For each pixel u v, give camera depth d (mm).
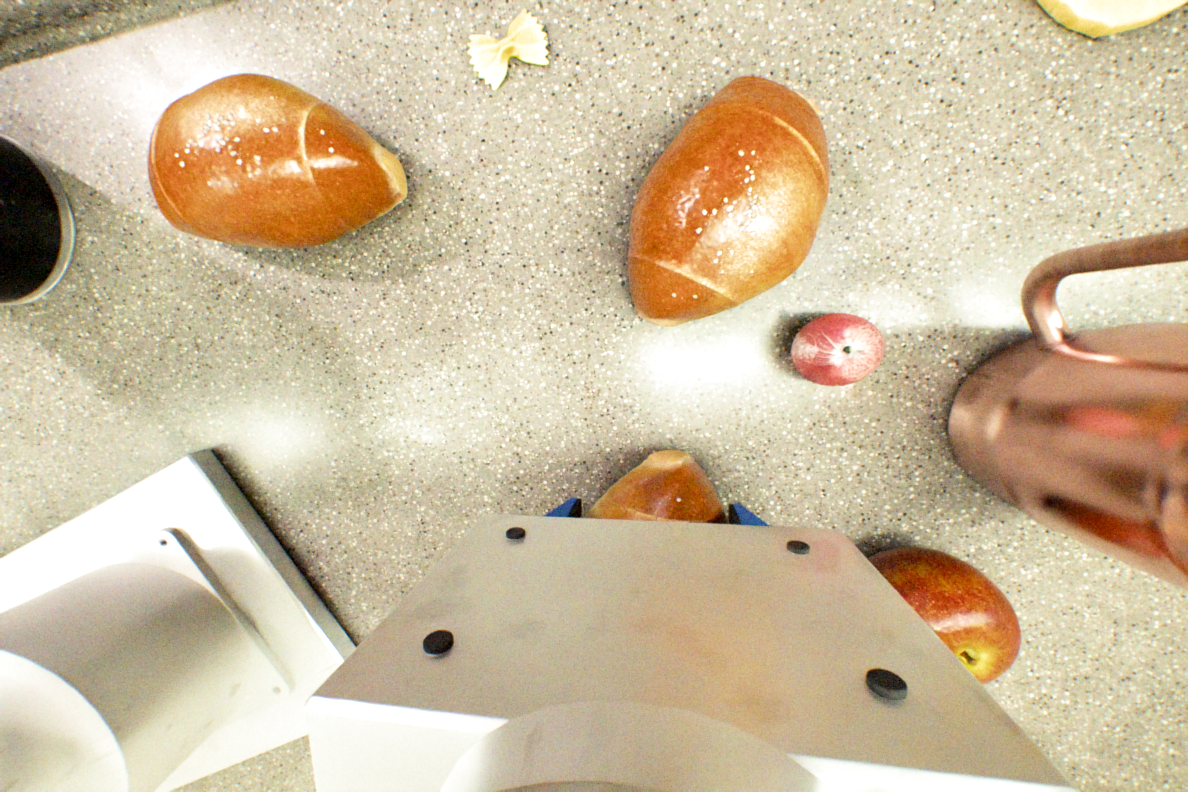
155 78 238
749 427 244
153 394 269
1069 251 168
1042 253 218
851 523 249
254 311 255
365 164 198
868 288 227
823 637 96
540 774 61
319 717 82
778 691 82
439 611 108
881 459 241
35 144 249
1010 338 226
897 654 90
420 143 233
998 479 202
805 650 92
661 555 132
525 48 217
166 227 251
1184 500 133
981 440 206
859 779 67
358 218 219
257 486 274
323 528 275
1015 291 222
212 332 259
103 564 268
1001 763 67
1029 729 261
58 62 240
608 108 223
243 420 267
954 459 238
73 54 239
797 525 251
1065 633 250
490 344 248
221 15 230
